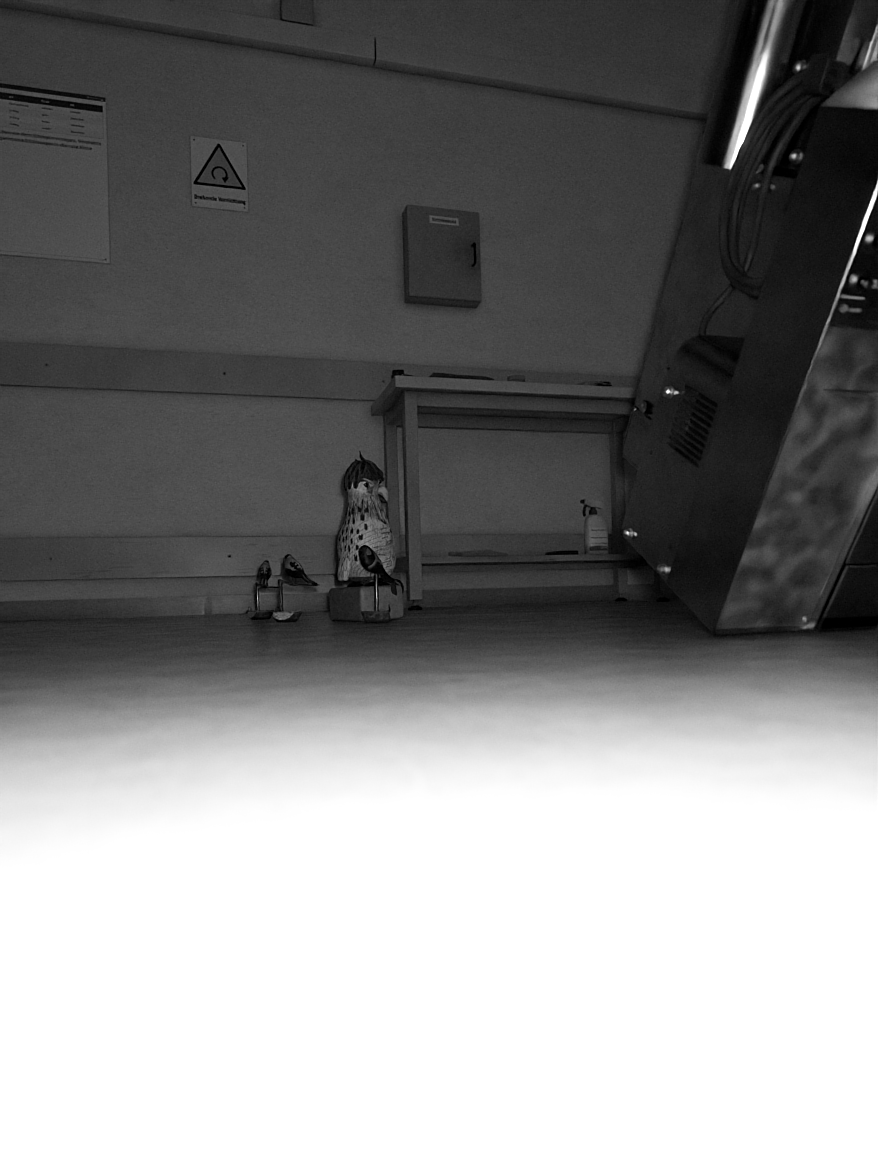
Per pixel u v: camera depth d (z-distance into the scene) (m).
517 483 3.285
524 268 3.311
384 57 3.102
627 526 0.997
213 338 2.952
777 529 0.785
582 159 3.395
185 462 2.916
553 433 3.335
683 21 3.549
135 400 2.871
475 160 3.258
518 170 3.311
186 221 2.932
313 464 3.049
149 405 2.884
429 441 3.181
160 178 2.909
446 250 3.131
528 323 3.311
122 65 2.879
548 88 3.303
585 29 3.410
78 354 2.802
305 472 3.039
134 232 2.880
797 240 0.695
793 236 0.700
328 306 3.076
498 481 3.261
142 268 2.886
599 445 3.394
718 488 0.810
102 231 2.846
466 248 3.155
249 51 3.008
